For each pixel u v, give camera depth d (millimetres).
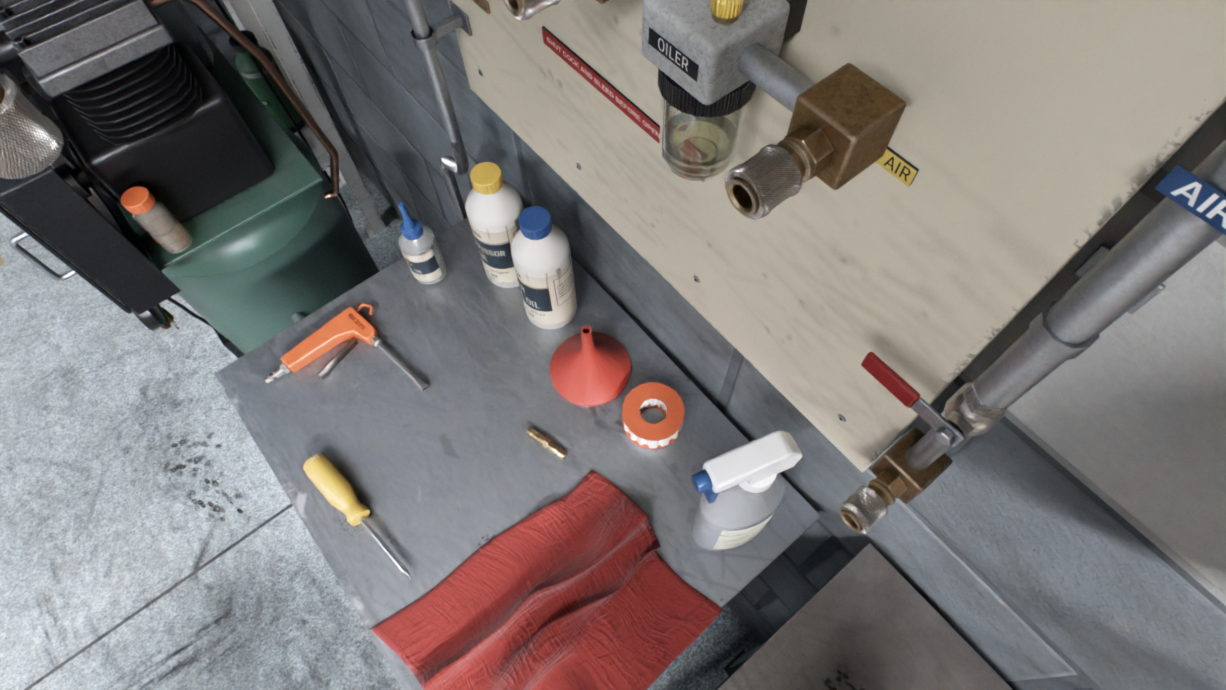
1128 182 275
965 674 660
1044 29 267
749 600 1343
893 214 389
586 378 832
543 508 783
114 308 1930
